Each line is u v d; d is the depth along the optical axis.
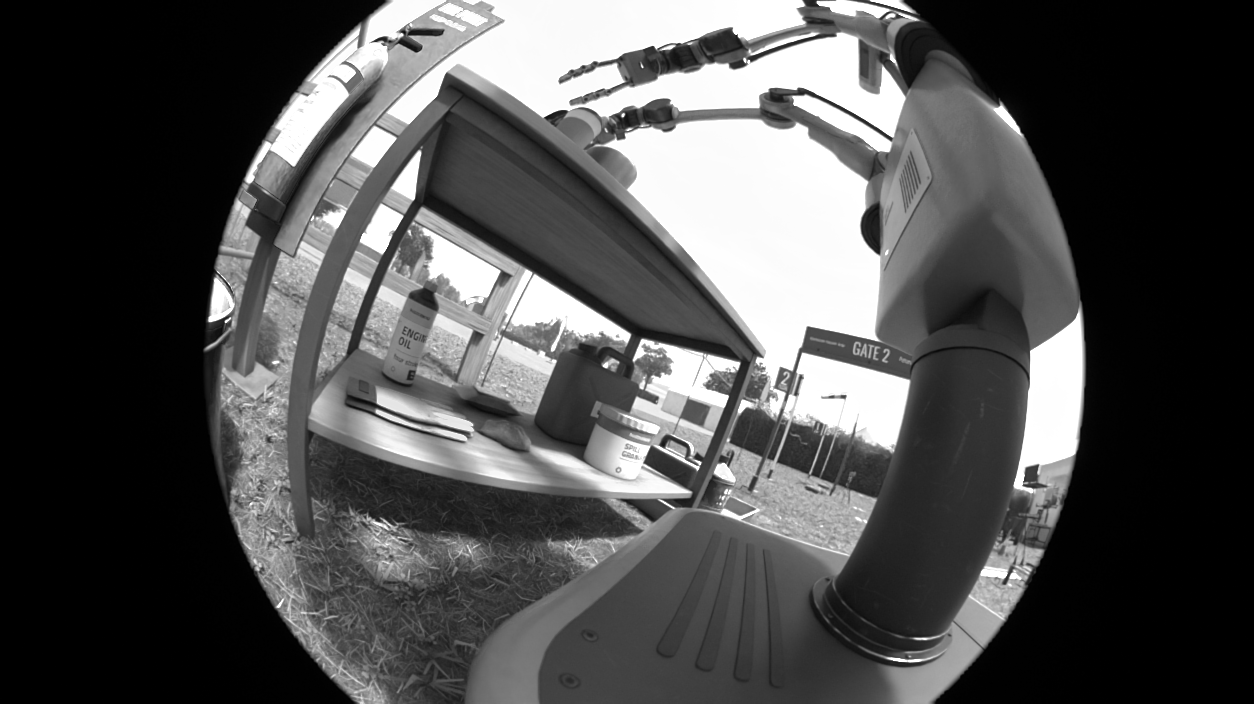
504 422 0.521
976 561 0.056
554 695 0.050
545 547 0.502
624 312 0.945
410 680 0.066
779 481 3.546
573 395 0.703
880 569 0.126
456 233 1.258
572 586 0.135
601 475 0.581
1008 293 0.084
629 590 0.147
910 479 0.144
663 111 0.592
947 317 0.178
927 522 0.109
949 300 0.159
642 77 0.378
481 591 0.290
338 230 0.143
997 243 0.069
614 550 0.582
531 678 0.055
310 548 0.108
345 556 0.158
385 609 0.141
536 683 0.054
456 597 0.240
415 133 0.166
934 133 0.093
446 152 0.313
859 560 0.156
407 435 0.298
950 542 0.083
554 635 0.087
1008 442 0.070
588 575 0.154
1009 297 0.085
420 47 0.162
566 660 0.073
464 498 0.512
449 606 0.224
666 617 0.128
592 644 0.089
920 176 0.141
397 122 0.731
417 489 0.432
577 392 0.707
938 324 0.197
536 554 0.440
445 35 0.215
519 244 0.670
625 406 0.836
